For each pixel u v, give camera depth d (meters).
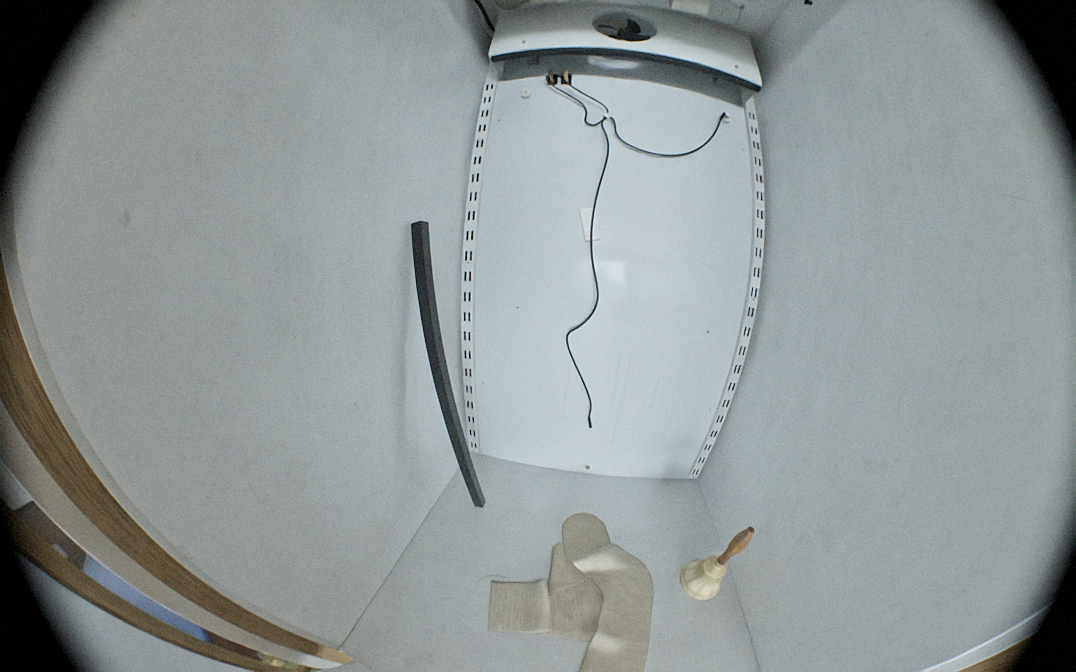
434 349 0.311
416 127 0.209
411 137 0.210
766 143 0.230
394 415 0.288
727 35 0.124
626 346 0.422
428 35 0.131
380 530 0.233
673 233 0.351
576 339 0.434
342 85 0.090
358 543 0.187
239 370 0.085
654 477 0.493
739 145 0.263
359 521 0.199
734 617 0.148
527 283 0.421
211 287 0.057
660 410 0.444
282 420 0.123
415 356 0.330
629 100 0.282
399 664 0.099
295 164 0.093
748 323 0.353
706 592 0.200
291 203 0.104
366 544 0.200
